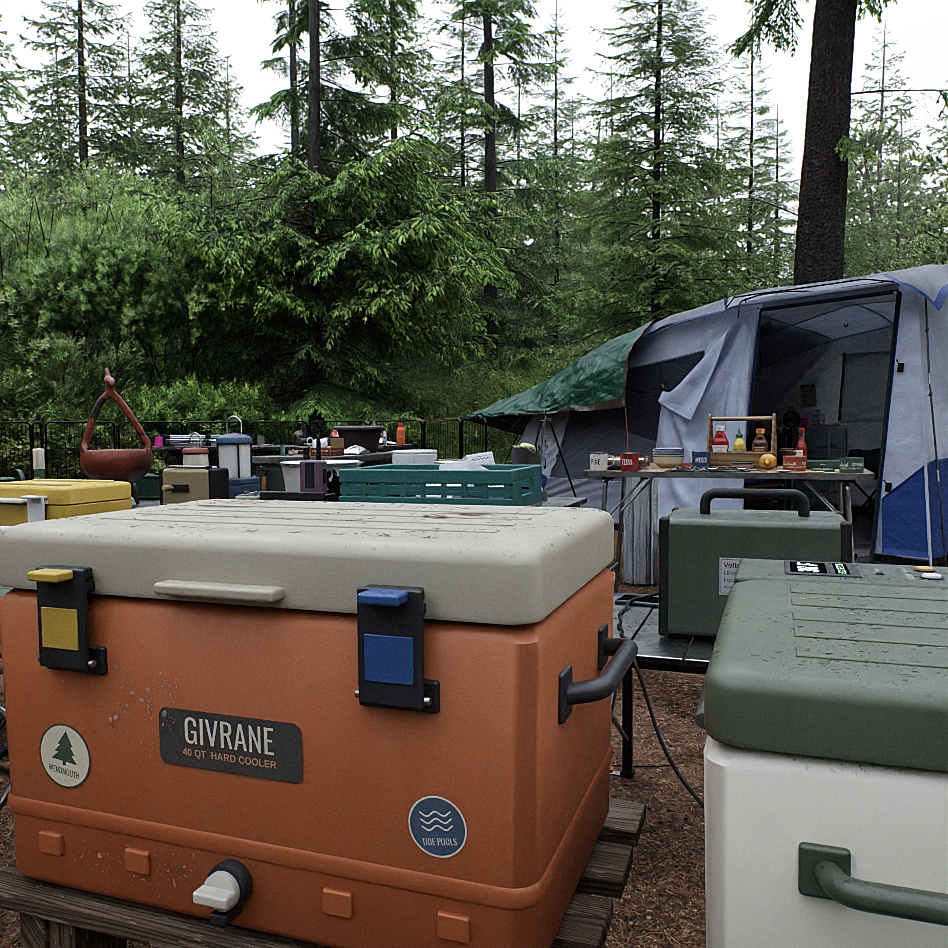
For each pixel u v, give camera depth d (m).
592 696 0.813
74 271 12.112
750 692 0.639
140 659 0.871
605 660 1.001
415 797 0.773
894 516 5.339
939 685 0.608
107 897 0.934
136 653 0.872
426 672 0.759
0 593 2.797
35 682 0.924
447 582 0.746
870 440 8.287
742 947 0.653
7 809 1.998
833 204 10.663
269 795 0.828
